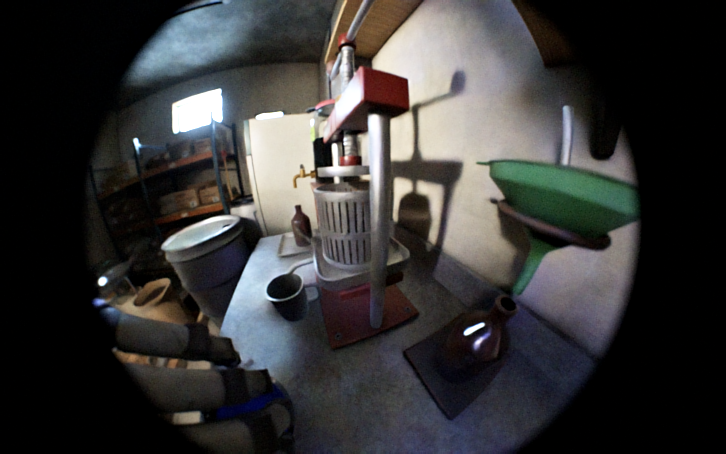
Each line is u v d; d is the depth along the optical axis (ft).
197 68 2.651
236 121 4.992
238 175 5.826
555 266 0.395
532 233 0.236
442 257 1.155
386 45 1.146
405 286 1.220
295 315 0.871
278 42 3.271
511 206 0.279
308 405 0.407
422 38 0.734
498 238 0.724
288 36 3.096
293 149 2.529
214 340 0.228
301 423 0.318
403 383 0.516
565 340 0.243
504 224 0.678
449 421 0.287
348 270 0.820
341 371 0.597
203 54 2.177
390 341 0.767
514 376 0.357
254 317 0.873
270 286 0.913
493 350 0.313
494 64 0.423
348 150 0.745
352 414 0.383
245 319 0.838
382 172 0.479
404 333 0.810
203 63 2.597
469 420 0.260
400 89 0.367
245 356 0.582
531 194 0.178
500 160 0.233
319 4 1.931
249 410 0.305
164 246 1.621
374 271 0.644
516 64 0.322
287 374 0.545
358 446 0.241
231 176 5.806
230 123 4.898
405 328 0.844
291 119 2.303
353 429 0.315
